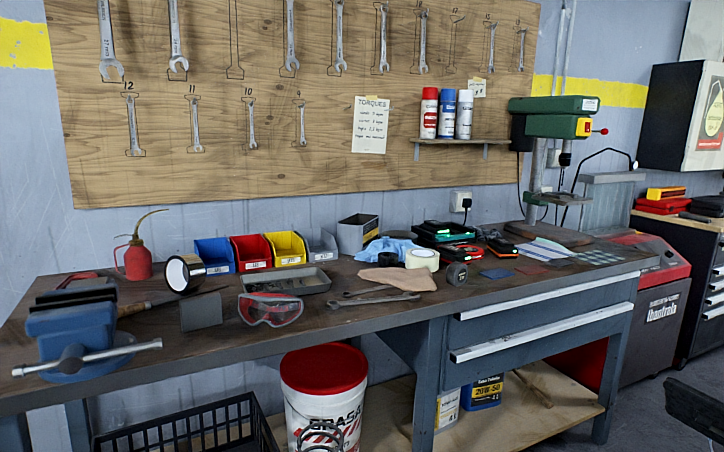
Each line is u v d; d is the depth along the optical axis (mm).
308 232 1566
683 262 2139
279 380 1706
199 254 1402
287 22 1343
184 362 844
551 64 1997
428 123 1623
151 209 1344
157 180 1313
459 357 1223
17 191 1175
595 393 2024
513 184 2061
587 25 2048
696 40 2321
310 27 1421
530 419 1706
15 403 724
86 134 1201
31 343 877
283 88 1427
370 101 1585
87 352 714
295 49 1415
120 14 1173
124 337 858
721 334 2418
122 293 1133
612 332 1636
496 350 1294
